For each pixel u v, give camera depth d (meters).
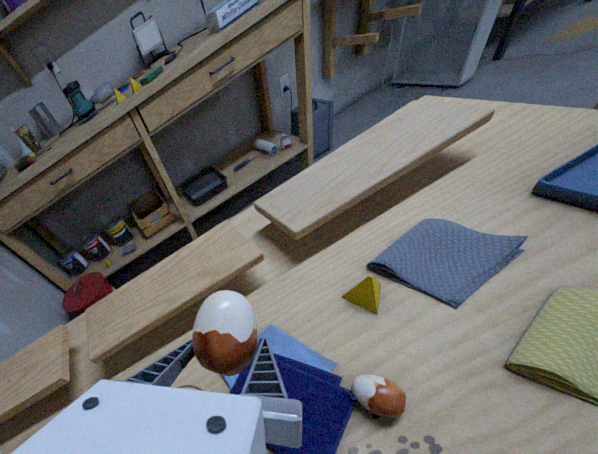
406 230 0.407
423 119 0.431
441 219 0.378
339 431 0.290
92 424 0.083
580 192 0.318
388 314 0.348
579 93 1.284
